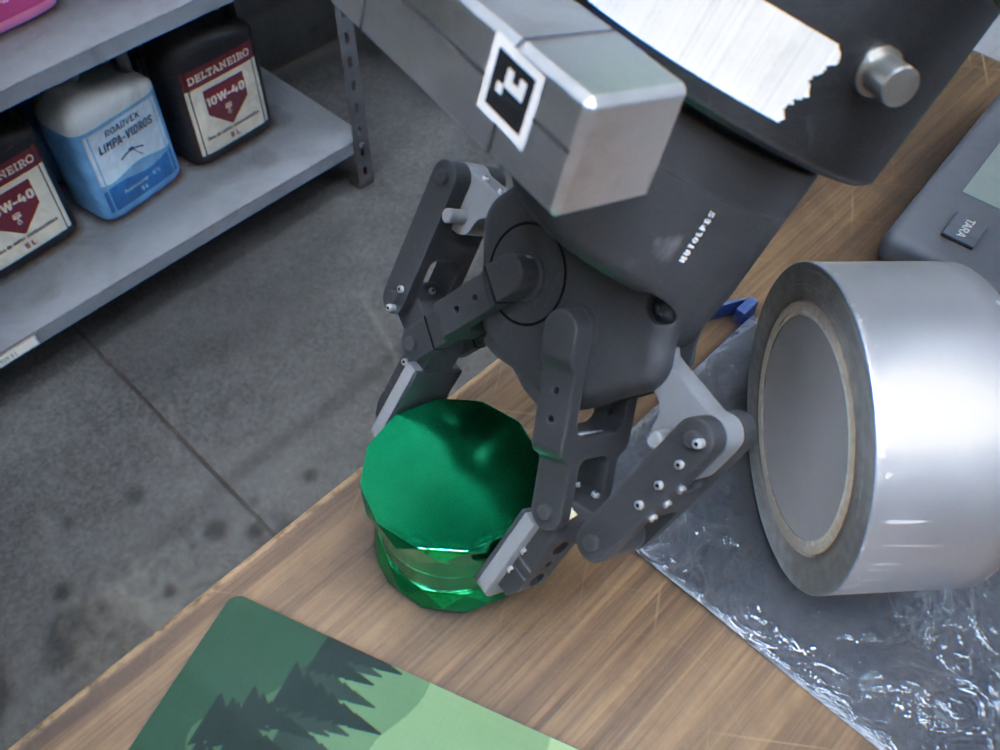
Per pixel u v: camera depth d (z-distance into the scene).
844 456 0.274
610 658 0.321
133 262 1.552
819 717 0.307
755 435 0.253
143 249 1.572
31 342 1.459
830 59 0.191
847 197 0.475
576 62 0.158
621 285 0.255
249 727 0.305
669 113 0.164
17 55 1.246
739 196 0.223
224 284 1.684
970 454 0.254
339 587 0.339
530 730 0.305
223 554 1.339
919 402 0.254
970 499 0.257
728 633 0.327
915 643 0.323
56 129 1.470
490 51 0.167
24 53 1.249
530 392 0.283
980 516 0.259
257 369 1.557
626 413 0.285
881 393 0.254
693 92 0.199
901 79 0.187
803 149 0.204
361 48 2.173
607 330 0.259
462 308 0.292
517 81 0.163
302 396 1.521
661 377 0.252
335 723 0.306
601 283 0.260
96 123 1.479
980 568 0.274
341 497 0.363
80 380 1.544
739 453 0.253
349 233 1.767
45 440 1.467
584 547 0.266
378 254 1.730
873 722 0.306
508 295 0.275
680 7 0.195
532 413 0.388
